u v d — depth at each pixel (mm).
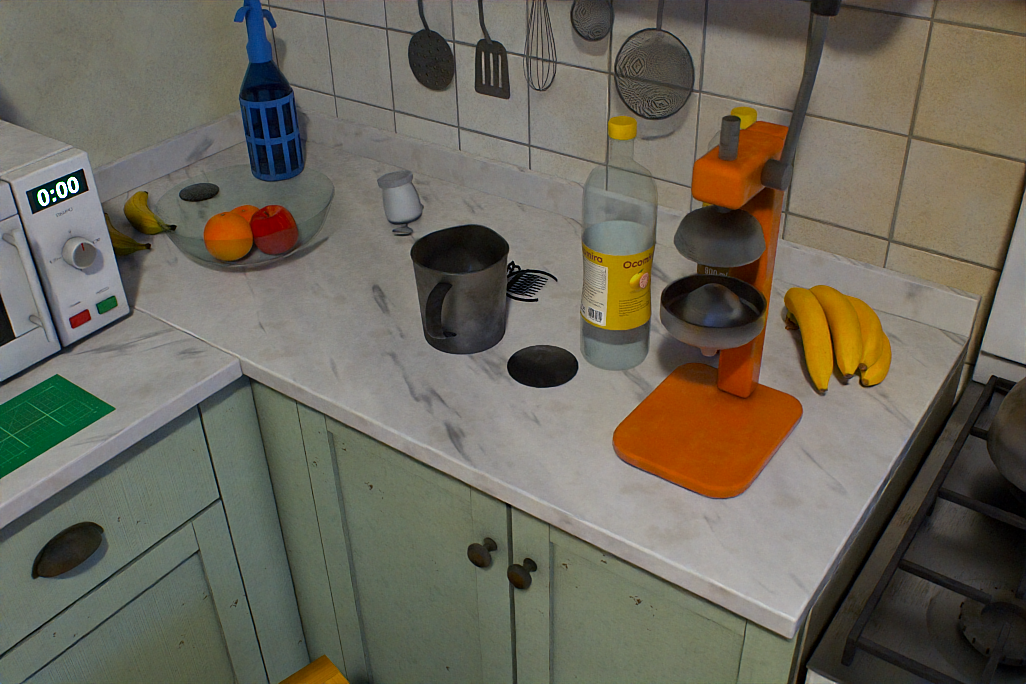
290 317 1429
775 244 1103
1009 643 935
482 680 1438
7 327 1280
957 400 1412
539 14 1538
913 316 1372
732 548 1029
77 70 1670
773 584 986
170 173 1870
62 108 1670
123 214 1729
